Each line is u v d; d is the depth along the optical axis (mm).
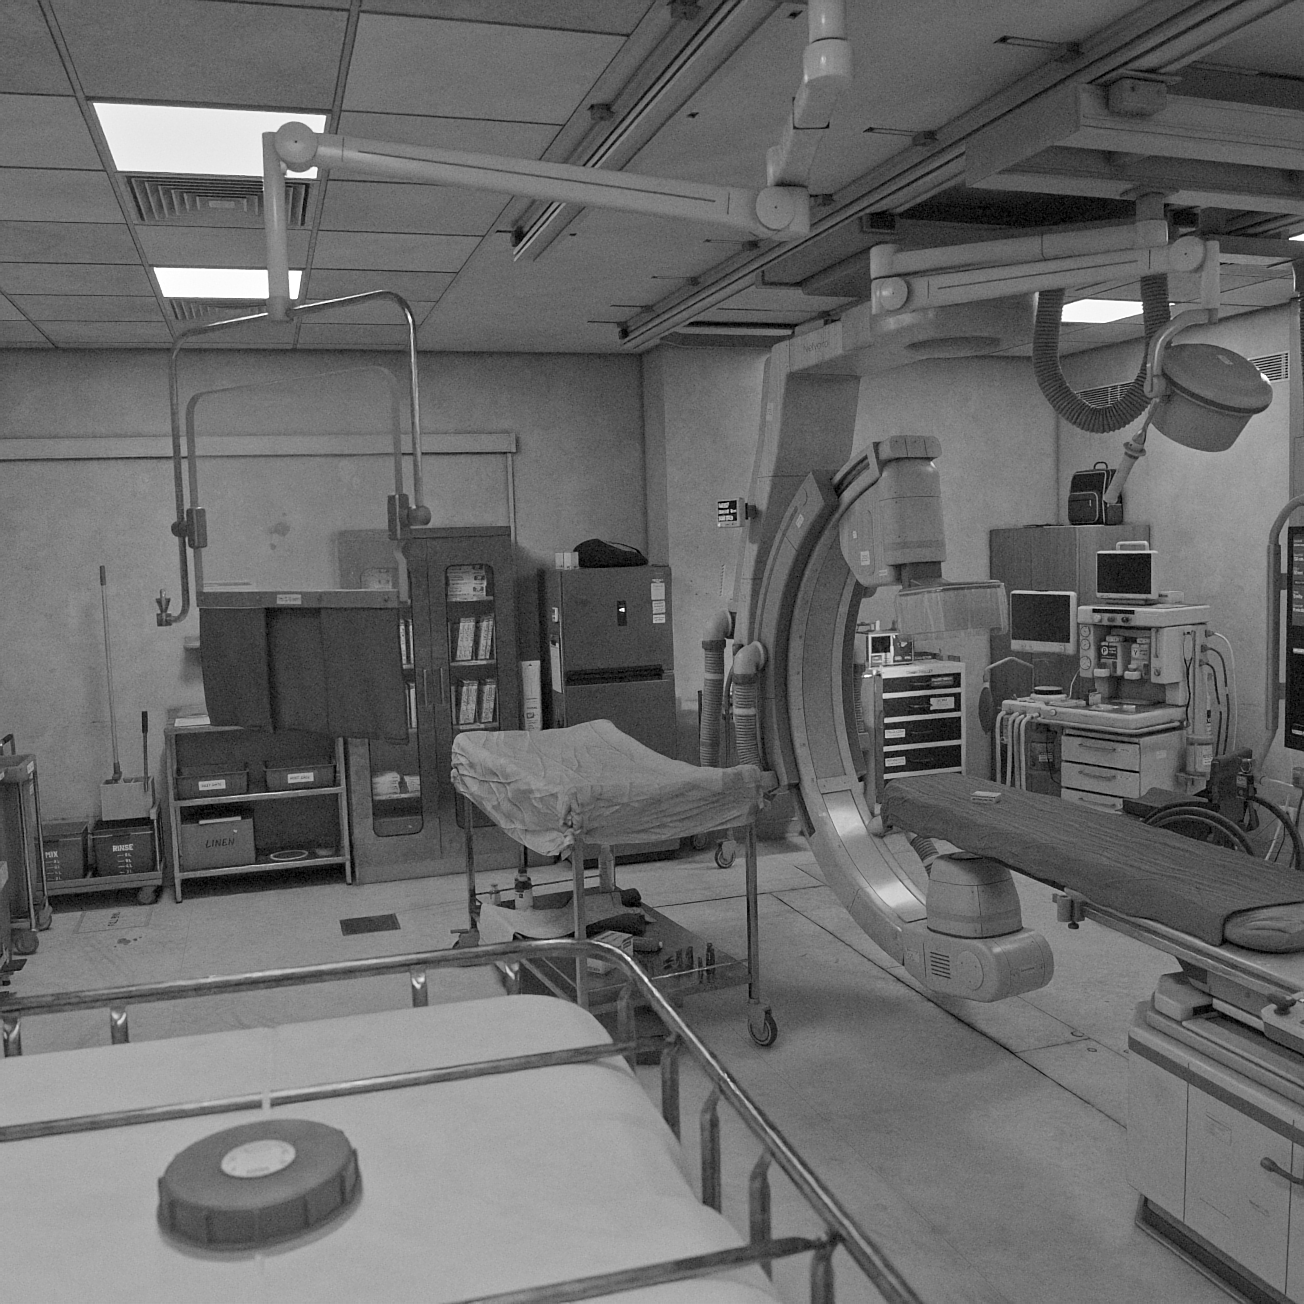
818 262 4145
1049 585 7242
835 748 5107
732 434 7017
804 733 5050
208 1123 1376
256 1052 1573
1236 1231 2734
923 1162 3458
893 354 4502
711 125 3229
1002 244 3271
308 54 2663
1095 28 2639
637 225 4251
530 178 2477
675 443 6916
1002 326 3992
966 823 3904
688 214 2567
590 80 2885
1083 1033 4304
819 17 1987
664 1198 1202
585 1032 1642
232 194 3700
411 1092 1446
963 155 3222
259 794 6363
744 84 2937
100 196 3651
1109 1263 2931
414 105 3009
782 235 2632
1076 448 7738
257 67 2723
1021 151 2808
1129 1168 3089
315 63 2716
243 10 2426
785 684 5046
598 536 7234
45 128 3042
